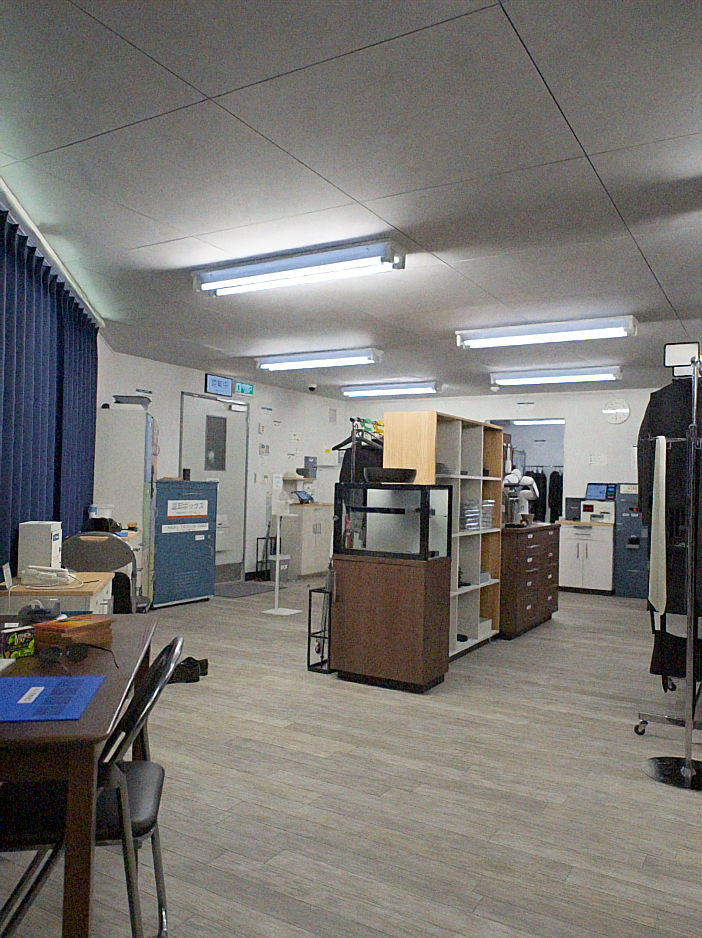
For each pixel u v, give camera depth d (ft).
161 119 7.990
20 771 4.357
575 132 8.048
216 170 9.266
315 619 20.815
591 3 5.910
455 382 27.493
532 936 6.318
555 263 12.727
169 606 22.352
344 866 7.398
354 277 13.896
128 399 20.062
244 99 7.528
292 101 7.544
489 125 7.941
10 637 6.050
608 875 7.352
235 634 18.498
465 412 31.601
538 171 9.059
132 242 12.168
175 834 7.978
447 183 9.486
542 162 8.807
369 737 11.197
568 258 12.434
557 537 21.758
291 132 8.212
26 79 7.253
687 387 11.522
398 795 9.126
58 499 13.926
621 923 6.541
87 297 15.952
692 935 6.390
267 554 29.659
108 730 4.421
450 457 16.344
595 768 10.176
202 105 7.670
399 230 11.277
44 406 12.811
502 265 12.917
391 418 15.559
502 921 6.526
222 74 7.076
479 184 9.492
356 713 12.356
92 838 4.437
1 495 10.600
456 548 16.200
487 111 7.647
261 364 23.266
